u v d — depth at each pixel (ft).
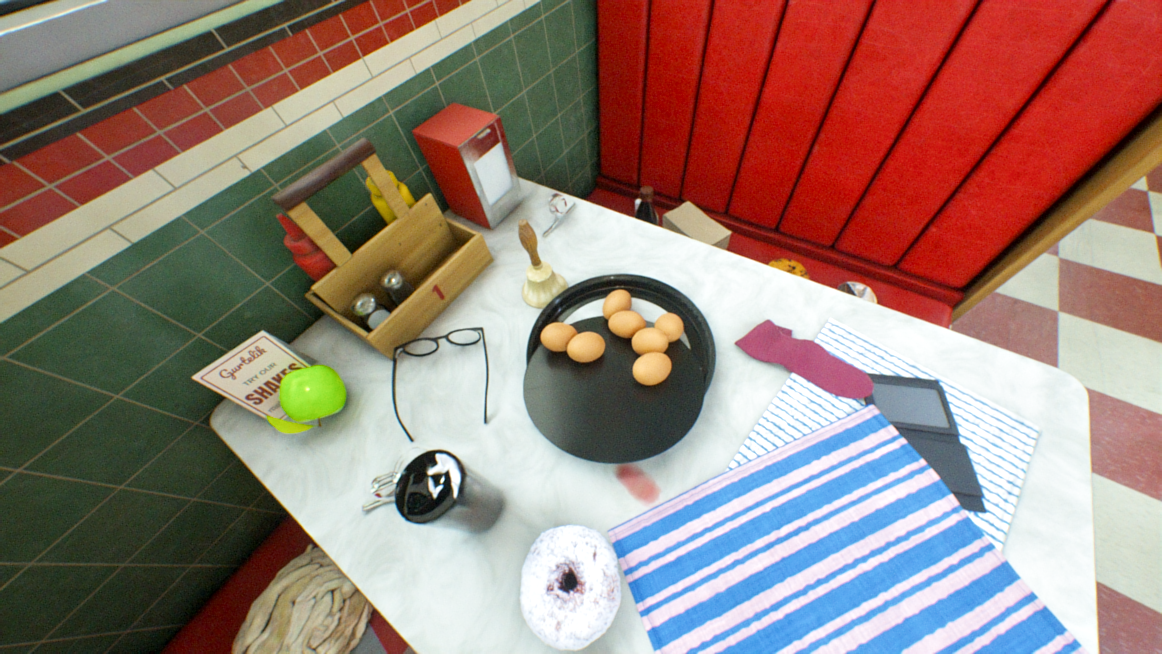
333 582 2.117
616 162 3.916
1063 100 2.031
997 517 1.367
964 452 1.472
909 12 2.123
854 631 1.226
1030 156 2.240
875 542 1.354
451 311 2.144
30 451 1.463
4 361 1.323
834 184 2.924
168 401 1.767
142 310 1.566
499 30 2.440
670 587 1.341
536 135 3.140
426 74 2.158
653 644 1.263
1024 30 1.948
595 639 1.286
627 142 3.685
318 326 2.169
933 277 2.983
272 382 1.756
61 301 1.375
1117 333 4.291
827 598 1.279
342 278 1.842
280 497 1.646
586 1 2.992
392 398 1.752
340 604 2.054
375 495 1.472
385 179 1.820
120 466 1.716
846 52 2.388
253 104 1.593
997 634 1.201
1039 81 2.043
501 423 1.746
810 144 2.862
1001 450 1.488
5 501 1.461
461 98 2.410
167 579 2.096
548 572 1.283
